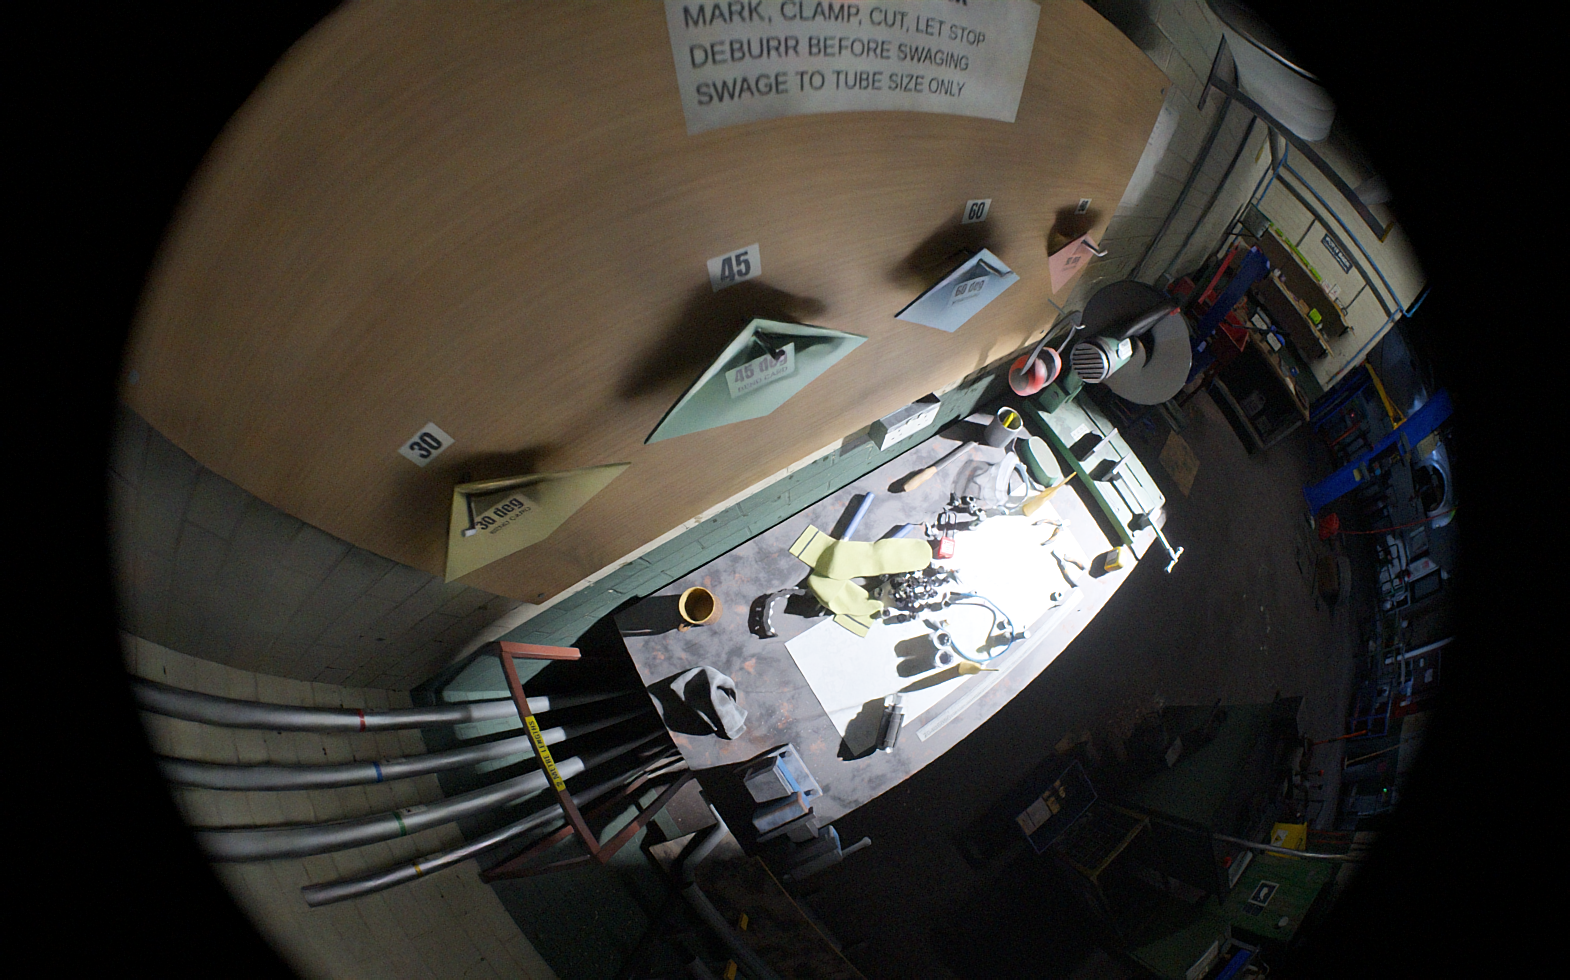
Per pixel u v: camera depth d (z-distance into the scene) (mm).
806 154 180
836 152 186
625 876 833
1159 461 1957
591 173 134
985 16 88
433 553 280
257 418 73
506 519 284
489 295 156
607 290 204
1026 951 846
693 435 386
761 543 942
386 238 87
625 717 1264
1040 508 942
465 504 240
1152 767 1006
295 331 73
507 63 57
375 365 131
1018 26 91
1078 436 972
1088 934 758
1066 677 1524
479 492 242
